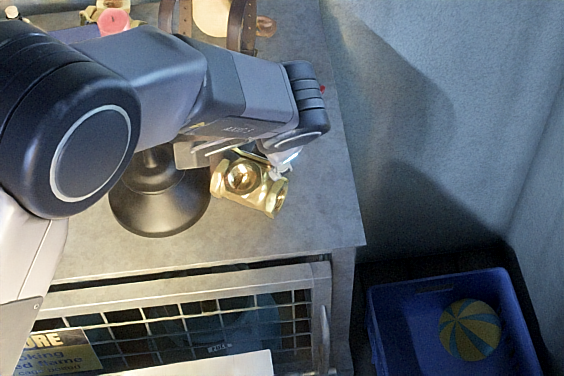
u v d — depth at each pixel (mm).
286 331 1956
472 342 1797
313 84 662
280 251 1016
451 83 1530
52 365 1178
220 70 527
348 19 1364
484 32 1428
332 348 1293
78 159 402
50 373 1199
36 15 1258
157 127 475
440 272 2034
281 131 642
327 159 1093
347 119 1582
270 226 1037
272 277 1041
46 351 1138
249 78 564
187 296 1038
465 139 1680
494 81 1539
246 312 1534
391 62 1463
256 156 1025
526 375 1781
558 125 1600
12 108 385
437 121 1620
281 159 771
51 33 1118
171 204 1022
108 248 1025
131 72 442
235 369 973
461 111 1602
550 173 1671
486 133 1671
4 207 400
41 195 397
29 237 418
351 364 1253
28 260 428
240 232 1033
